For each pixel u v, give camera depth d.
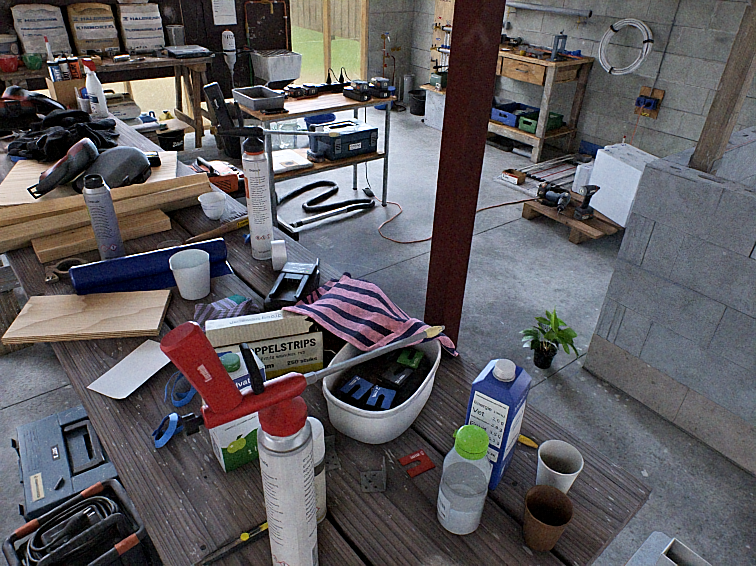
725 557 1.765
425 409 1.054
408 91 6.502
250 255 1.541
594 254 3.503
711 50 4.041
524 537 0.826
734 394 2.007
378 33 6.190
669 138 4.476
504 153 5.167
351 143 3.651
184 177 1.798
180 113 4.937
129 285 1.388
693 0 4.035
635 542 1.799
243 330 1.059
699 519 1.881
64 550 1.370
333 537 0.821
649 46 4.292
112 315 1.247
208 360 0.499
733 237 1.844
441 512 0.829
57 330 1.194
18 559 1.430
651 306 2.166
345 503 0.871
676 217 1.978
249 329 1.061
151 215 1.653
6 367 2.409
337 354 1.047
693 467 2.071
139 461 0.927
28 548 1.450
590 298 3.056
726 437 2.083
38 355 2.485
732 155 2.238
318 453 0.759
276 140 5.260
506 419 0.812
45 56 4.117
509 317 2.871
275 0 5.226
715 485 2.004
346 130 3.655
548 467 0.848
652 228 2.062
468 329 2.769
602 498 0.896
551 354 2.489
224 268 1.476
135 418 1.008
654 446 2.153
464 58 1.161
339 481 0.906
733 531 1.846
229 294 1.369
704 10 3.998
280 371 1.106
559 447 0.899
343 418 0.963
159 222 1.626
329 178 4.465
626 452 2.122
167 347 0.473
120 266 1.380
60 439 1.818
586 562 0.801
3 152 2.179
